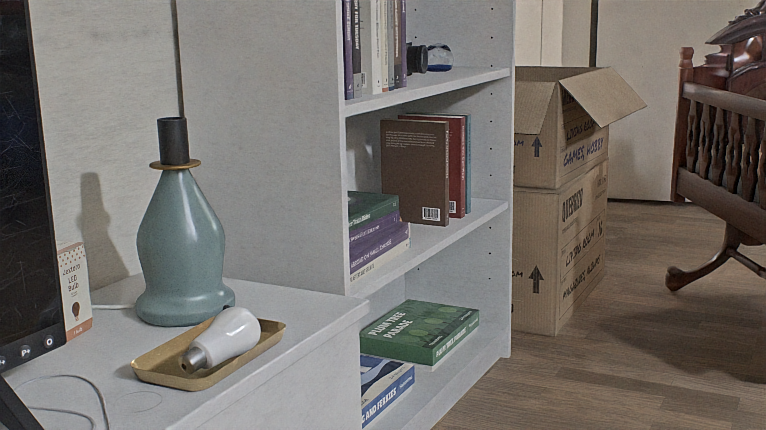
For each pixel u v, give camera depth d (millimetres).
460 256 2184
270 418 1092
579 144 2397
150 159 1444
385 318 2070
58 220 1285
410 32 2112
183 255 1161
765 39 2460
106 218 1369
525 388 2018
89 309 1173
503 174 2084
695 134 2393
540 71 2701
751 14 2451
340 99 1345
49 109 1252
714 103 2259
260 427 1074
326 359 1202
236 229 1487
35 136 937
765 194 1999
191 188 1181
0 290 915
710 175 2383
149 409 943
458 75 1851
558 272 2285
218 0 1401
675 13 3568
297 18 1342
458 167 1908
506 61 2019
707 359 2157
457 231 1831
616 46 3668
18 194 924
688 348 2226
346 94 1444
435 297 2242
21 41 910
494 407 1928
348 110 1381
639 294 2629
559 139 2242
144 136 1427
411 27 2108
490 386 2032
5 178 908
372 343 1953
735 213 2155
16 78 909
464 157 1919
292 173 1409
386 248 1618
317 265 1427
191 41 1443
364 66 1515
